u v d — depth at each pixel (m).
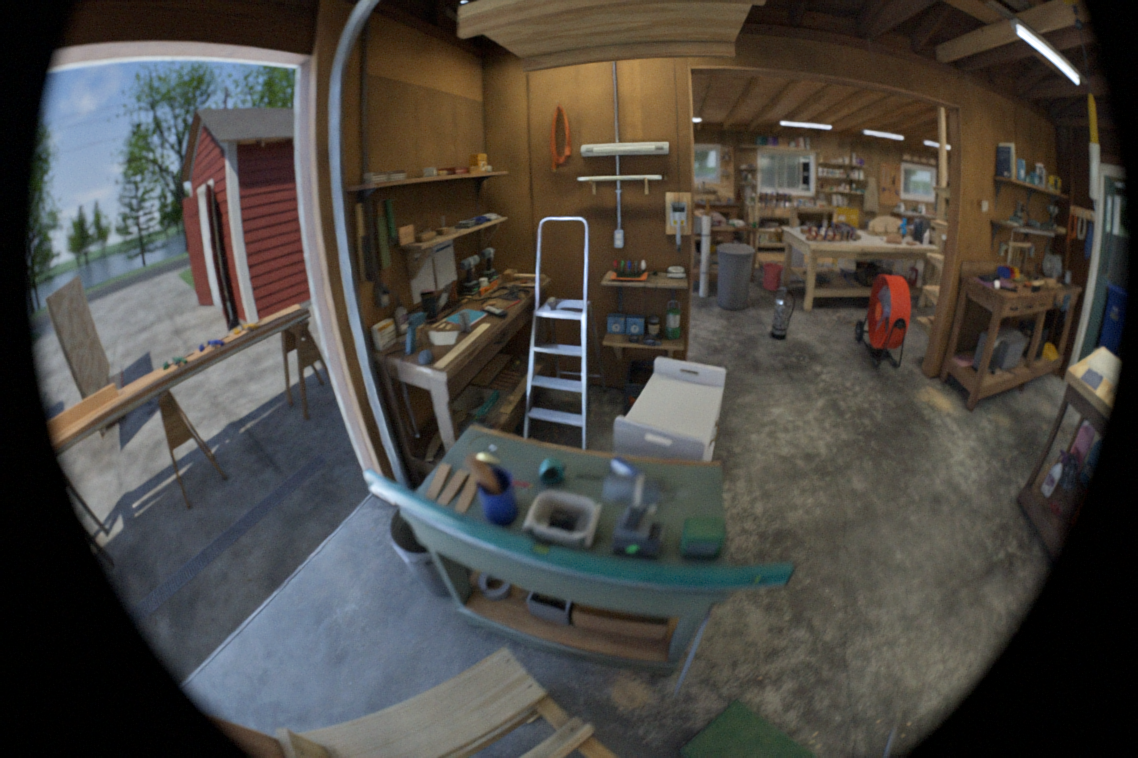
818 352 2.756
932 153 5.239
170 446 0.771
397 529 1.077
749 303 4.138
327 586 0.874
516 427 2.258
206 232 3.923
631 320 2.420
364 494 1.505
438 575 0.984
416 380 1.437
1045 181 0.866
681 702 0.569
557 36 1.353
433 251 2.038
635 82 2.205
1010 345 1.079
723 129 6.929
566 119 2.325
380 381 1.555
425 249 1.733
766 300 4.171
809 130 6.372
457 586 0.857
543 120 2.436
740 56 1.964
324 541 1.109
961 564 0.432
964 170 1.467
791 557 1.050
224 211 3.138
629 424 1.107
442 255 2.132
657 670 0.655
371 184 1.282
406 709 0.339
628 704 0.597
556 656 0.810
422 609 0.936
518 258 2.700
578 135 2.387
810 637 0.638
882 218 3.771
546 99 2.399
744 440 1.922
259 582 0.687
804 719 0.317
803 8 1.649
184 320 3.269
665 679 0.676
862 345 2.675
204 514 0.810
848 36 1.668
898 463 1.263
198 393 1.807
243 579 0.640
